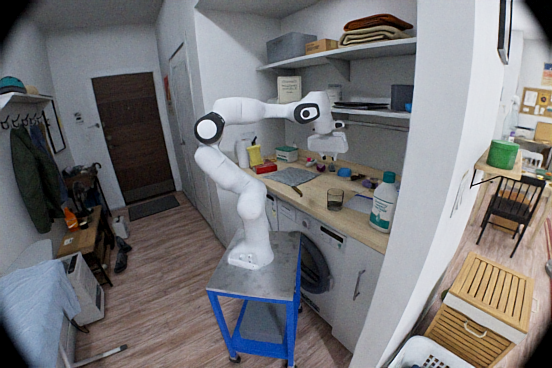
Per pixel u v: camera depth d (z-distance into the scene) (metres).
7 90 0.961
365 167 1.502
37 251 0.853
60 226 1.680
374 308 0.725
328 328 1.358
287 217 1.436
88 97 2.487
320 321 1.415
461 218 0.818
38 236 1.249
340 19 1.310
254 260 0.971
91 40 2.283
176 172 3.575
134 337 1.280
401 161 1.282
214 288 0.866
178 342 1.278
